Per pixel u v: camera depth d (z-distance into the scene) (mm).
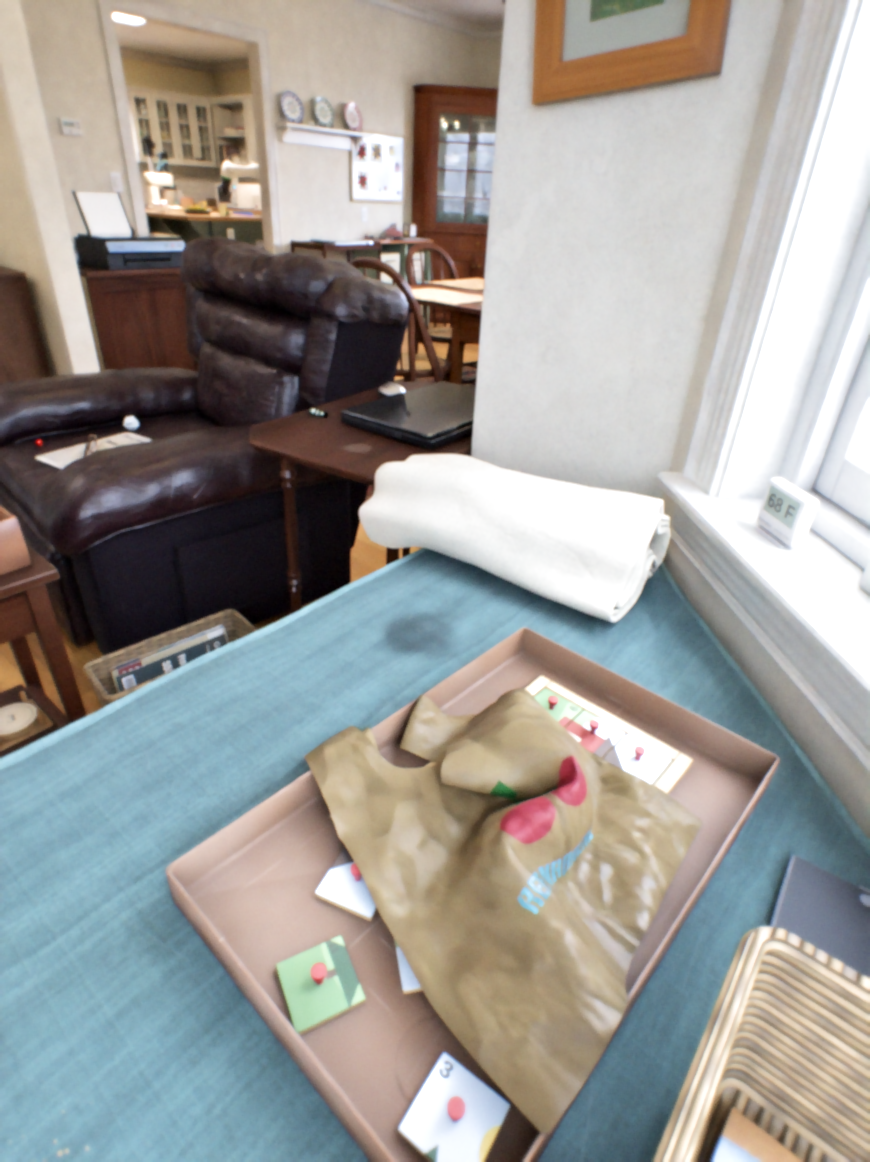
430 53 5990
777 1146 368
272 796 541
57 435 1946
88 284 3101
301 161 5410
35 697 1431
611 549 833
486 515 906
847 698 656
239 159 8916
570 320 1107
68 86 4043
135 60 8180
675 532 1048
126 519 1387
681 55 844
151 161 7969
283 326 1726
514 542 884
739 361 858
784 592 704
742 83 835
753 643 843
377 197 6107
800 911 506
